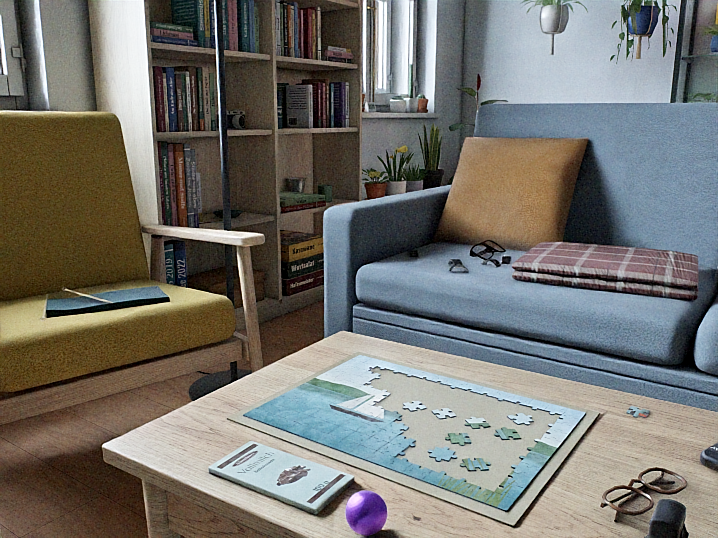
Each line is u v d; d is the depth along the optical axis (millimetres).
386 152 3564
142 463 787
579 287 1565
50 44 2072
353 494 723
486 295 1586
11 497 1448
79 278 1707
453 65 4292
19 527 1342
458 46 4313
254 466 764
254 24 2425
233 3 2316
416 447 820
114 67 2115
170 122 2171
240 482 738
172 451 814
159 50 2112
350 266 1851
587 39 3914
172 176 2190
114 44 2093
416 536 651
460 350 1664
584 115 2077
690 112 1904
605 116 2040
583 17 3903
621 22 3600
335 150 3094
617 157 2018
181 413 918
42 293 1648
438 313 1674
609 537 649
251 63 2533
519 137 2199
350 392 978
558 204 1969
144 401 1939
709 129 1874
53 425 1786
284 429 862
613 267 1539
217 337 1459
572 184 2005
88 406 1904
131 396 1973
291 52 2605
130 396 1973
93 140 1771
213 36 2268
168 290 1585
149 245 2185
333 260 1876
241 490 730
